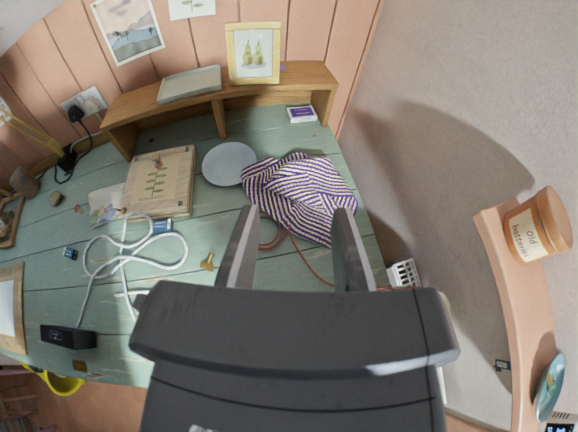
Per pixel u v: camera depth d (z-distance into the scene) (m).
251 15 0.361
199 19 0.334
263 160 0.512
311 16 0.390
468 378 0.319
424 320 0.050
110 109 0.383
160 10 0.274
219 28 0.372
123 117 0.370
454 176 0.360
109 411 0.684
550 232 0.124
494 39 0.165
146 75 0.415
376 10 0.379
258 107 0.614
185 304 0.053
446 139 0.357
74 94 0.340
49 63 0.214
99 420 0.624
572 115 0.096
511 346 0.149
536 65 0.120
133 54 0.340
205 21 0.344
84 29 0.210
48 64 0.214
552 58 0.088
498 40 0.159
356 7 0.370
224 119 0.553
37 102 0.272
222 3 0.314
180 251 0.421
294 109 0.594
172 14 0.294
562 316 0.131
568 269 0.134
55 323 0.296
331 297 0.057
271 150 0.545
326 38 0.458
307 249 0.451
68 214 0.418
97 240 0.404
